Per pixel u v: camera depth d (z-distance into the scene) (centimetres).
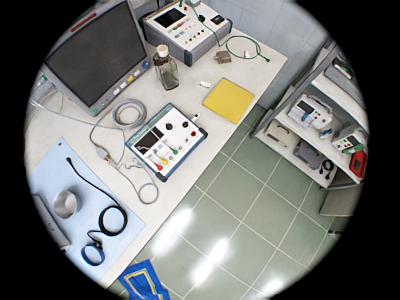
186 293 103.9
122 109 53.0
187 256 113.9
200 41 57.4
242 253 115.7
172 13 57.9
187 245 116.8
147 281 105.5
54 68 31.4
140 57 52.2
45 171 44.9
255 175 137.3
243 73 61.1
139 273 107.4
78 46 33.5
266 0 80.8
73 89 38.9
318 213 127.0
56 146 48.0
